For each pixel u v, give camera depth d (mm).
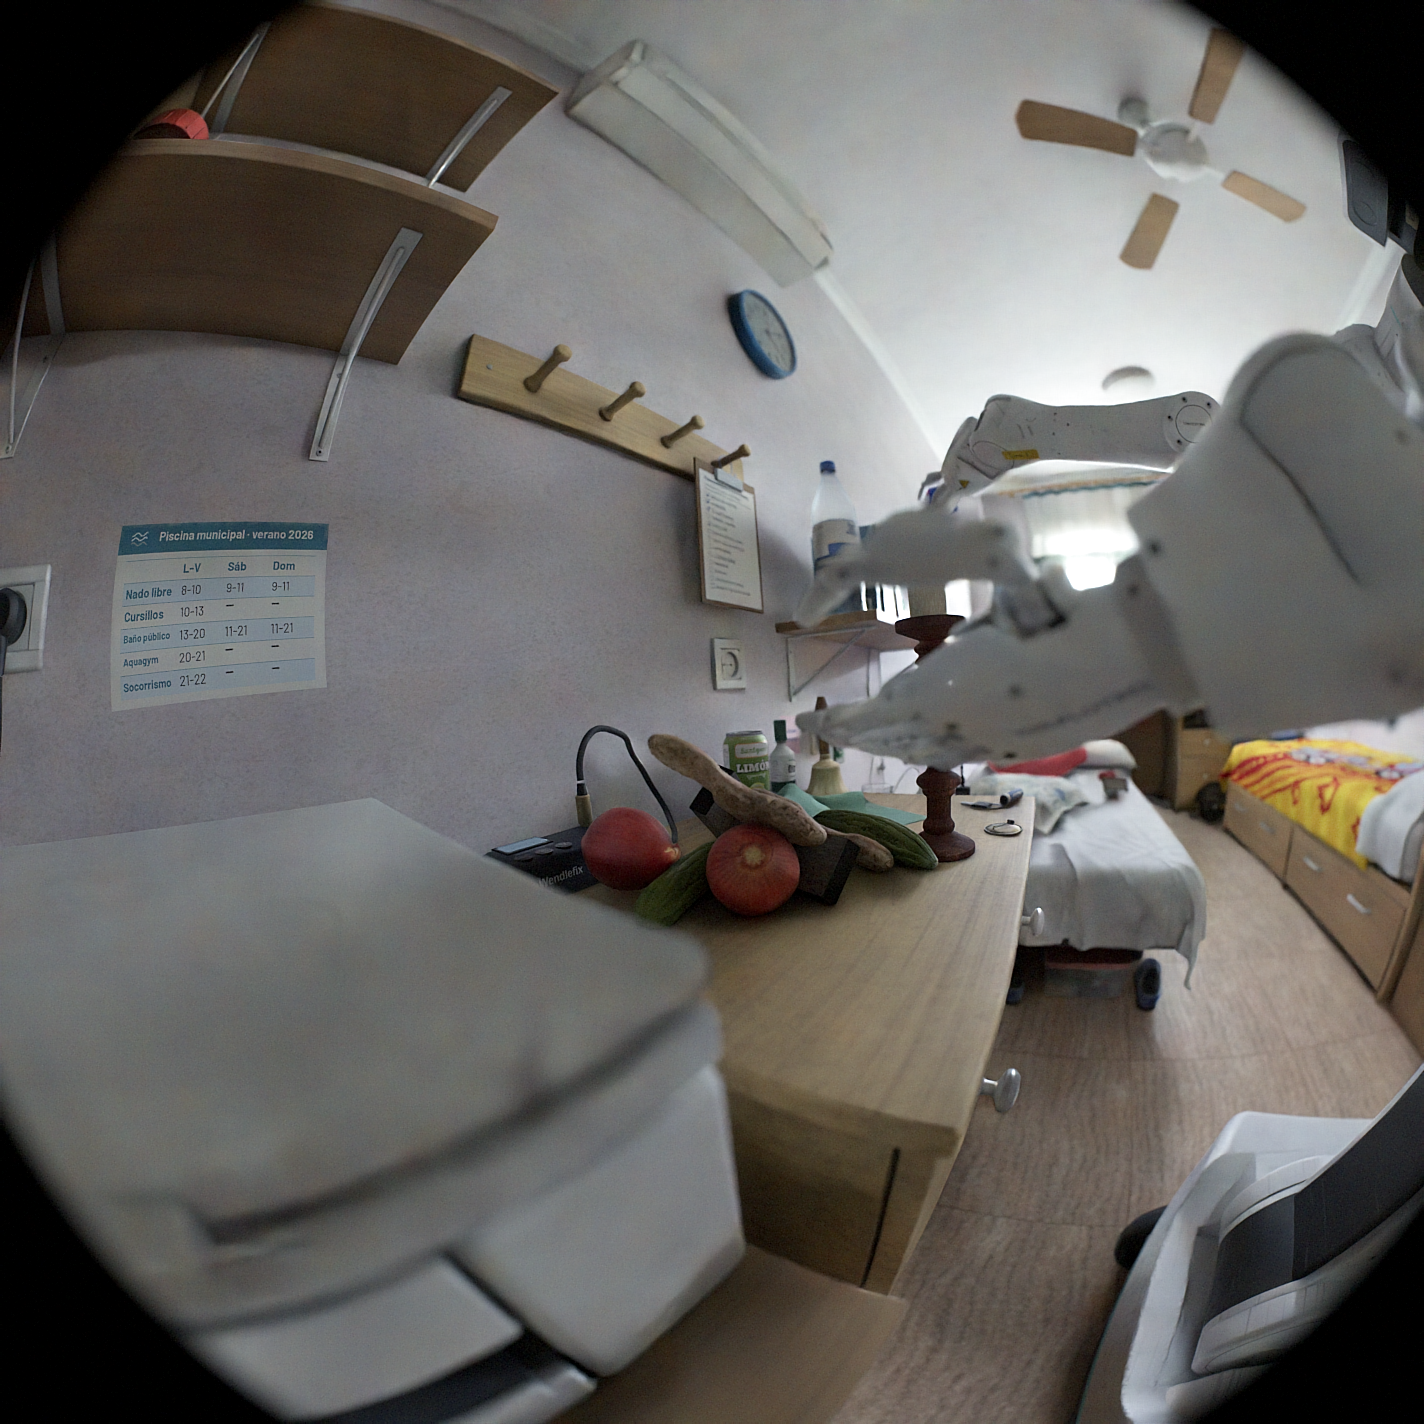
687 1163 88
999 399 530
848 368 1442
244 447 219
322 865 139
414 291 240
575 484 537
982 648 142
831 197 920
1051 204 731
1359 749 940
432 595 398
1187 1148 379
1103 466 2653
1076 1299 202
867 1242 148
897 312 1508
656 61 296
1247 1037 548
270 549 260
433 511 391
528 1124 60
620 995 82
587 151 454
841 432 1298
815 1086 162
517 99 184
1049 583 117
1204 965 901
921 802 652
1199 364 1234
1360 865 542
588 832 374
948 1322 253
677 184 641
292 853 149
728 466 779
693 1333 71
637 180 569
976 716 156
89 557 109
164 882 87
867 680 1312
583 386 517
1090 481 2778
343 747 325
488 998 75
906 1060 170
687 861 376
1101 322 1253
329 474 296
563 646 529
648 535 643
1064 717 142
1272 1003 590
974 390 2041
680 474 687
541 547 502
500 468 450
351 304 220
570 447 527
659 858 362
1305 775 993
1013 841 436
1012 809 553
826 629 872
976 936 270
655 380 649
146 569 162
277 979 62
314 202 101
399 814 239
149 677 174
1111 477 2723
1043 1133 603
